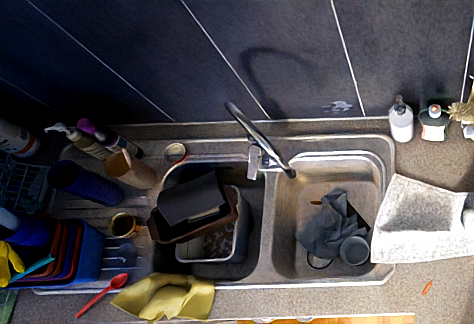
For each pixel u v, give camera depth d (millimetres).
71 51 912
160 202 1131
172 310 1062
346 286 1101
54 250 966
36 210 1157
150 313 1033
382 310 1084
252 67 987
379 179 1182
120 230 1135
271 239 1135
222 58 951
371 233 1312
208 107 1153
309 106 1165
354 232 1288
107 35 868
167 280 1059
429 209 1154
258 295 1096
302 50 933
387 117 1234
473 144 1212
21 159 1205
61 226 994
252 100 1126
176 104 1134
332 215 1303
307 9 815
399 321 1952
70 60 942
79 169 1017
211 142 1214
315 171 1280
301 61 970
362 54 953
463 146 1210
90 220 1151
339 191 1344
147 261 1119
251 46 915
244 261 1291
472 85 1088
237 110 850
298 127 1229
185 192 1140
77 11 802
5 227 920
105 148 1146
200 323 1478
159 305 1033
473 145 1211
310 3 800
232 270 1282
